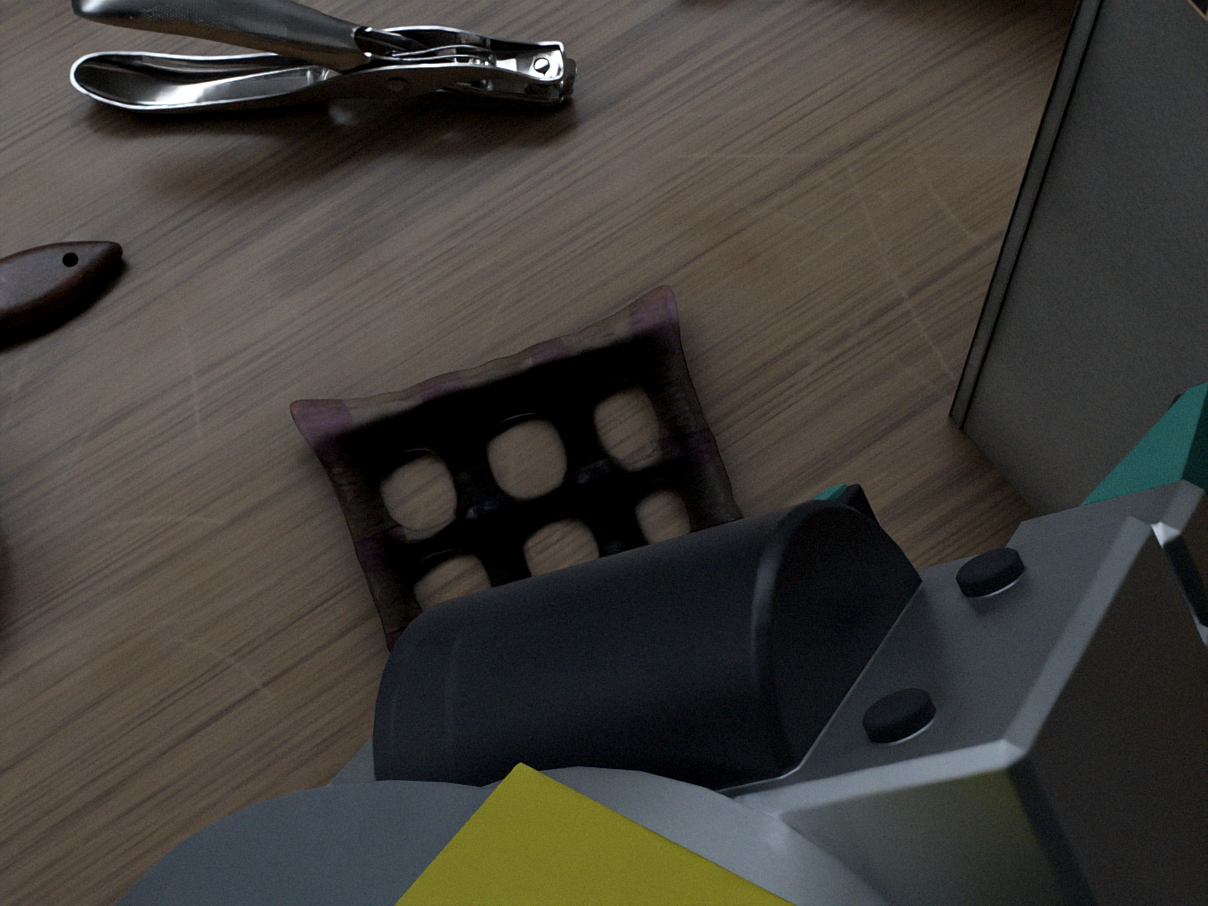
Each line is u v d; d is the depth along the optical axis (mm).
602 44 785
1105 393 647
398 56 759
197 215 769
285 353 755
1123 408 643
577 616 253
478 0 790
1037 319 654
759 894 203
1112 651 241
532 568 734
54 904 706
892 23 786
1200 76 515
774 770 237
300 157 774
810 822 233
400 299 760
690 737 241
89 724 722
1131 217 577
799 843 232
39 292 750
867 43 784
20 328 758
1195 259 564
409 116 778
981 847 227
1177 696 250
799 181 771
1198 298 574
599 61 783
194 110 773
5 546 738
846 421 747
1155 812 240
